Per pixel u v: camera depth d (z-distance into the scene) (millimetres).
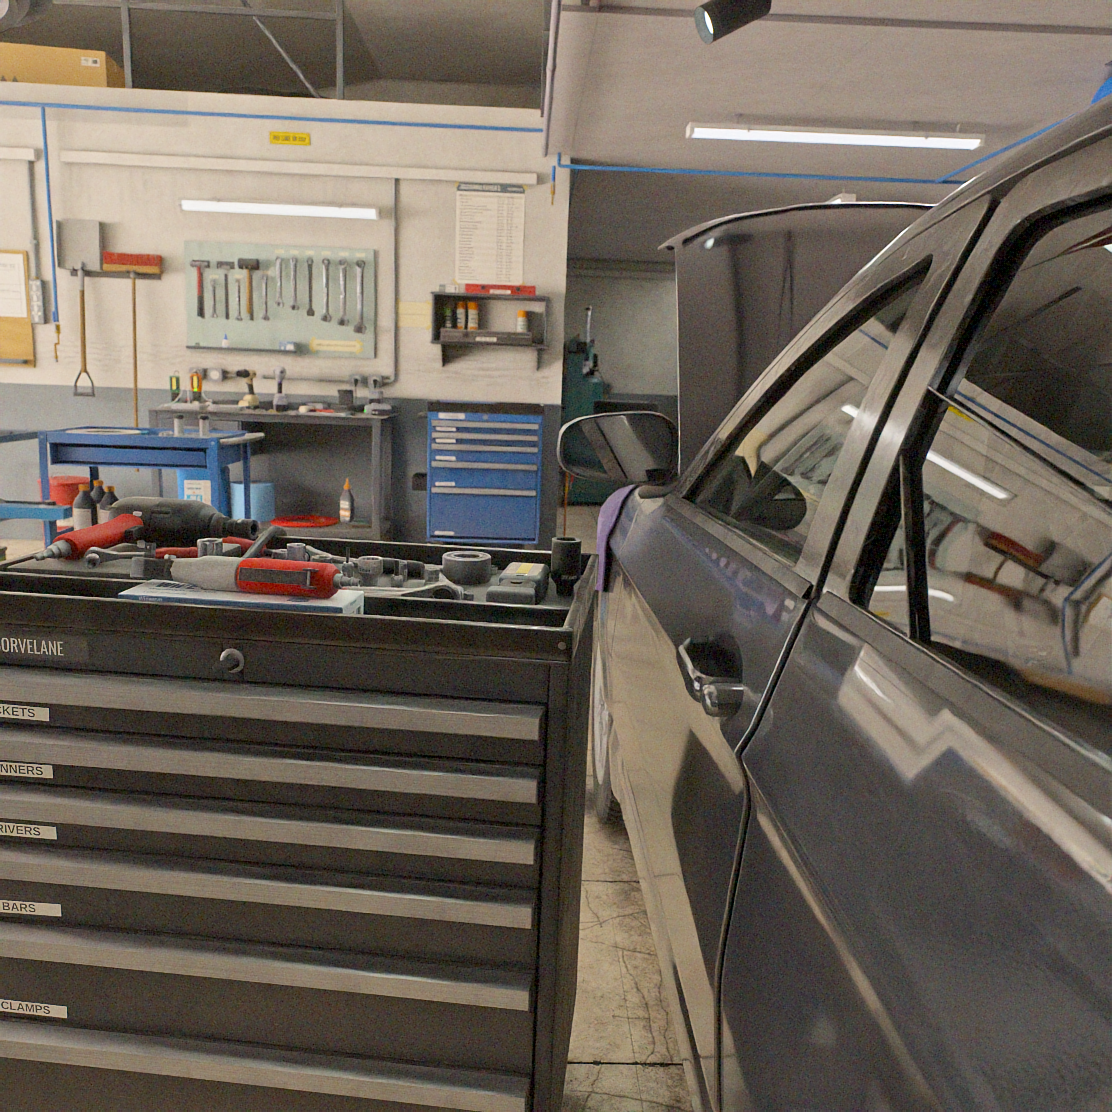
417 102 10429
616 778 2101
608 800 2299
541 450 5608
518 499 5658
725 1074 890
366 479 6105
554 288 5913
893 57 3868
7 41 7944
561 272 5896
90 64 6178
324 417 5498
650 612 1452
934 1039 457
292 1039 1169
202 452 3816
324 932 1137
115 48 8429
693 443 2004
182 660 1095
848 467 838
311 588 1085
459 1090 1121
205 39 8552
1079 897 400
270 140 5702
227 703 1063
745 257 2504
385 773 1057
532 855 1054
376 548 1509
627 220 8058
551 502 6165
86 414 5980
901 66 3972
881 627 677
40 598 1093
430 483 5628
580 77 4261
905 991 493
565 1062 1402
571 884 1305
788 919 725
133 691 1073
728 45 3792
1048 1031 391
